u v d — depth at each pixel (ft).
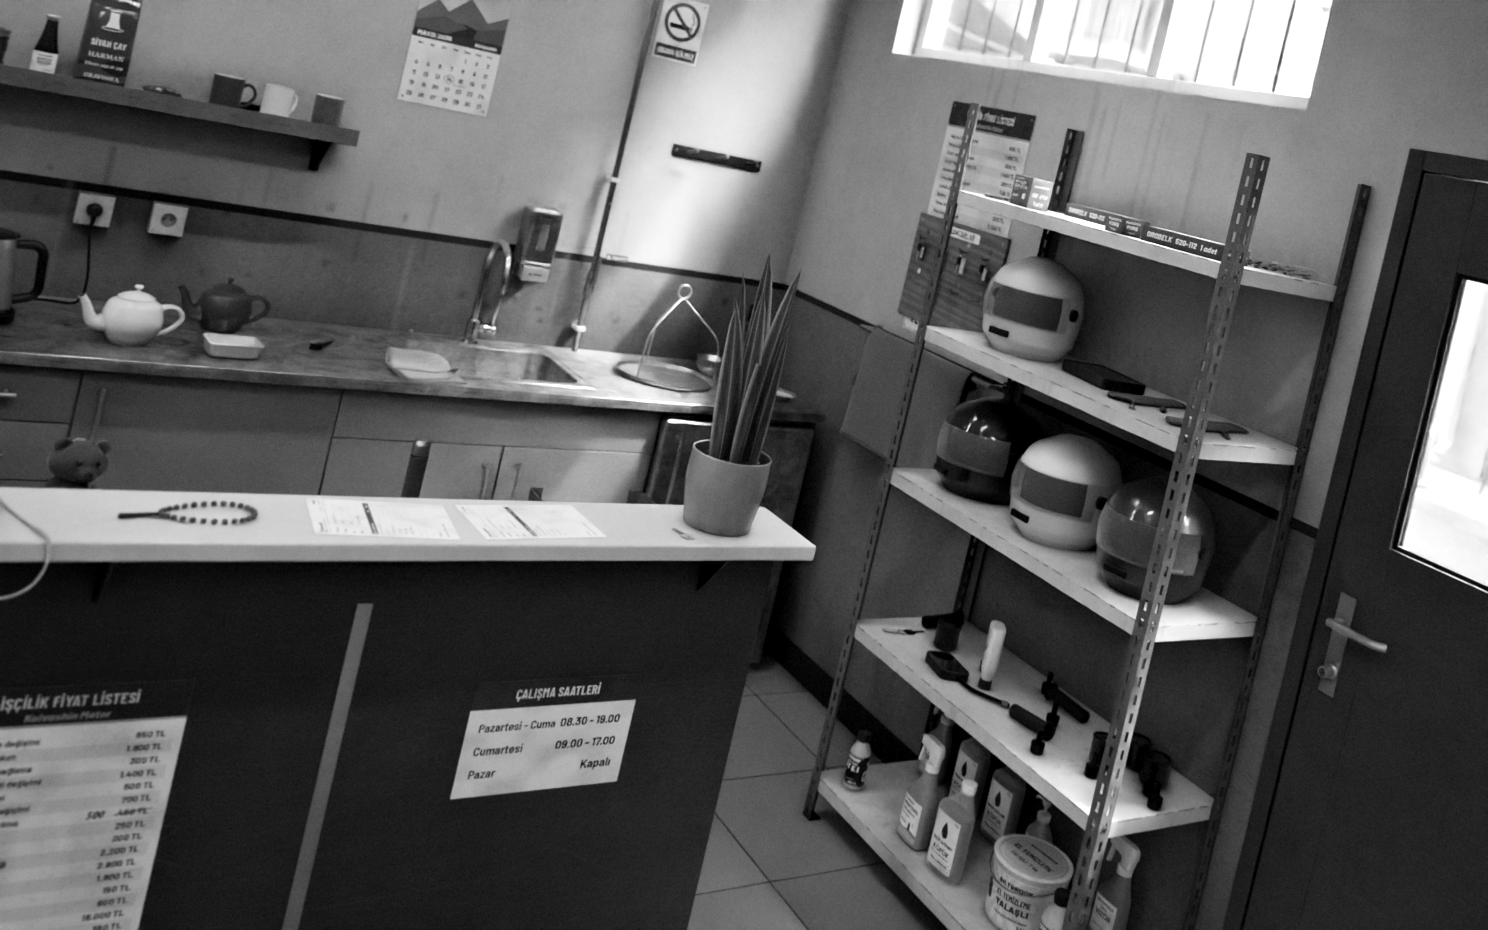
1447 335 9.013
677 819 7.892
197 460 10.824
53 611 5.837
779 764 12.378
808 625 14.317
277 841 6.545
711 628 7.838
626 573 7.458
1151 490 9.579
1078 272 11.968
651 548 7.119
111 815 6.089
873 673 13.267
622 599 7.467
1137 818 9.163
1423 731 8.600
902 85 14.783
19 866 5.900
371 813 6.802
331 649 6.565
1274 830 9.334
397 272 13.349
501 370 13.685
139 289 10.795
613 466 13.008
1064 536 10.207
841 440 14.461
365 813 6.783
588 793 7.518
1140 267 11.367
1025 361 10.827
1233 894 9.488
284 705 6.471
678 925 8.006
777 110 15.624
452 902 7.132
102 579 5.811
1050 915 9.370
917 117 14.436
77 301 11.552
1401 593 8.900
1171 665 10.321
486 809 7.169
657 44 14.614
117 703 6.037
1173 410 10.096
